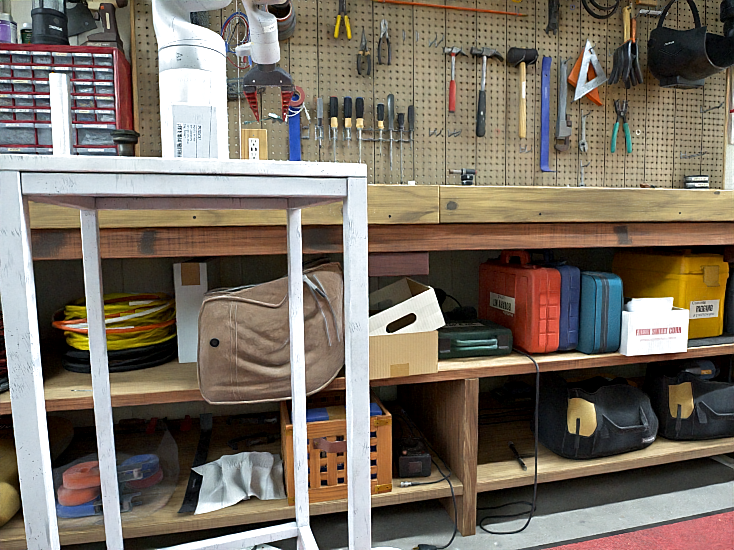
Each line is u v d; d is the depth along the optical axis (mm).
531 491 1487
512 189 1171
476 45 1837
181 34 636
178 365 1272
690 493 1448
